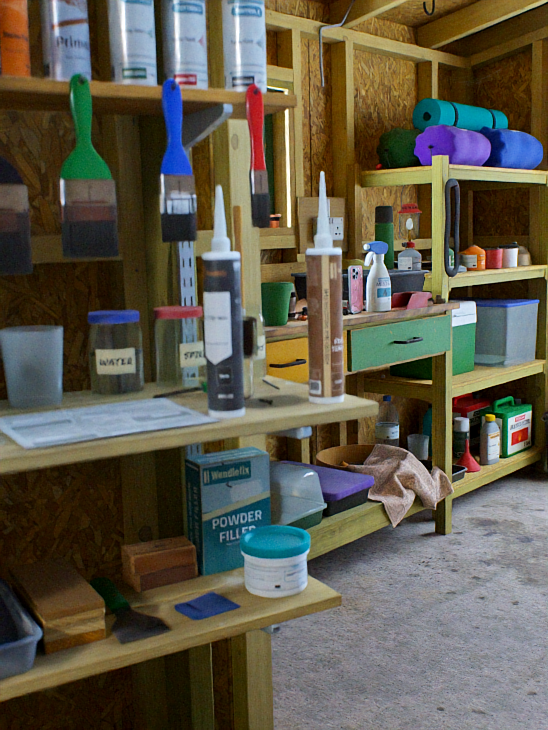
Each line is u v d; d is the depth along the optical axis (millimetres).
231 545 1461
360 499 2853
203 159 1621
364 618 2519
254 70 1325
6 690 1106
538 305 3859
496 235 4139
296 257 3261
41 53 1498
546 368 3879
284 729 1967
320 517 2682
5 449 1008
